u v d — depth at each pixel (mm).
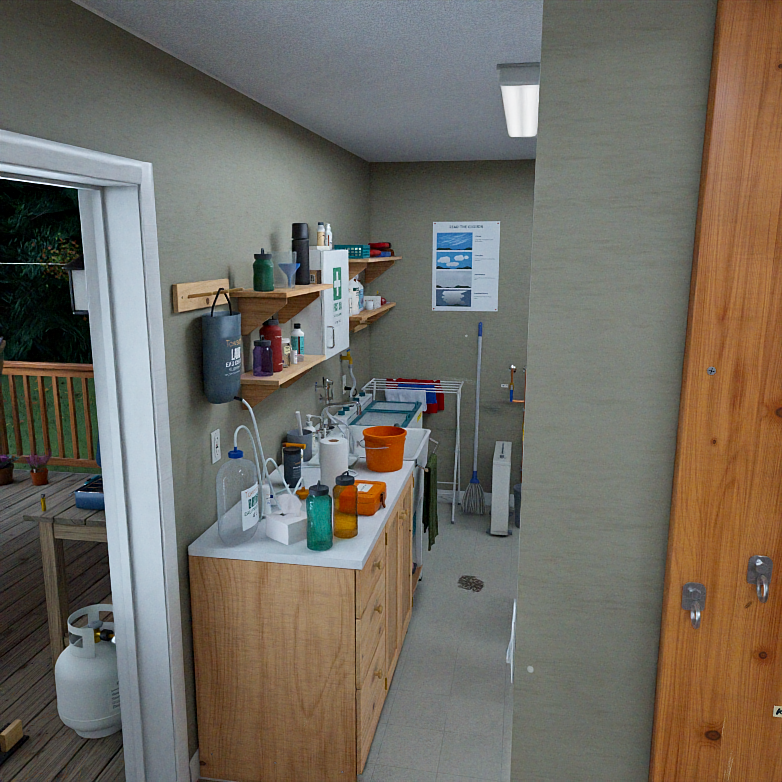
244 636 2425
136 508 2239
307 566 2329
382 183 4941
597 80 980
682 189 988
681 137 975
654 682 1140
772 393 985
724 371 990
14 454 5970
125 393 2165
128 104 1969
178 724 2396
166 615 2302
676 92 966
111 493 2244
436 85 2608
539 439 1094
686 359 1011
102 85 1848
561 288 1043
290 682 2429
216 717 2512
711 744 1103
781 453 998
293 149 3345
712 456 1016
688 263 1006
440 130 3615
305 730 2457
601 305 1038
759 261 954
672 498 1065
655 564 1101
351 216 4494
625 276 1024
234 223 2705
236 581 2388
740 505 1023
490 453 5190
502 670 3220
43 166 1622
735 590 1049
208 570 2399
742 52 910
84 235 2085
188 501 2420
